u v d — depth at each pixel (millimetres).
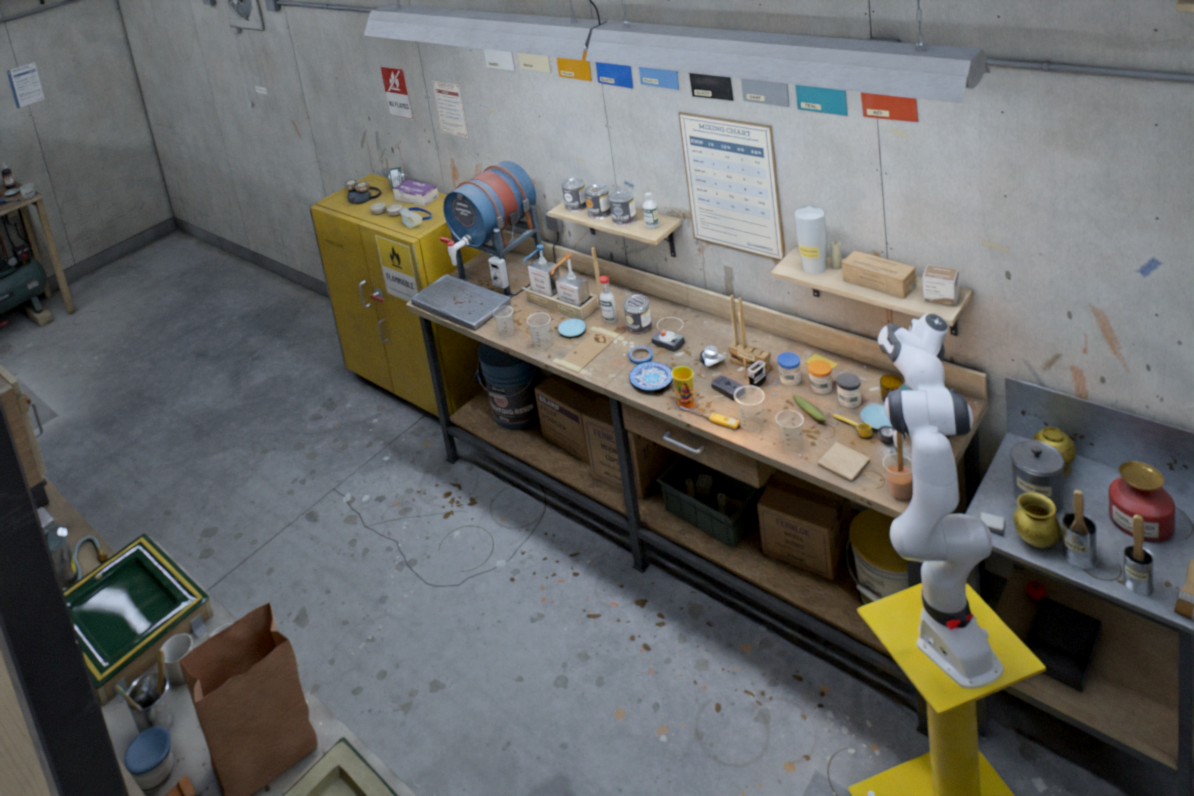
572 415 4221
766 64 2843
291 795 2342
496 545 4157
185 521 4628
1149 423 2906
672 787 3070
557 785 3137
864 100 3307
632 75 4022
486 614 3823
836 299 3622
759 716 3244
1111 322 2943
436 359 4588
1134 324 2898
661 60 3102
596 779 3135
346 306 5304
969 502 3364
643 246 4258
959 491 3483
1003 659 2549
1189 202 2703
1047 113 2903
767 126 3613
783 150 3601
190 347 6169
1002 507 2946
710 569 3614
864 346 3536
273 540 4409
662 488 3879
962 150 3120
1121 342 2939
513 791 3142
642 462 3970
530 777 3177
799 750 3114
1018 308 3136
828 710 3224
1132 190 2797
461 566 4078
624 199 4054
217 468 4968
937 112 3143
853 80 2648
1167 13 2612
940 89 2483
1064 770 2925
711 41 3001
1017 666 2524
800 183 3590
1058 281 3021
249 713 2398
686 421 3414
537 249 4274
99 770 822
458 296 4452
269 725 2430
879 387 3415
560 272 4560
